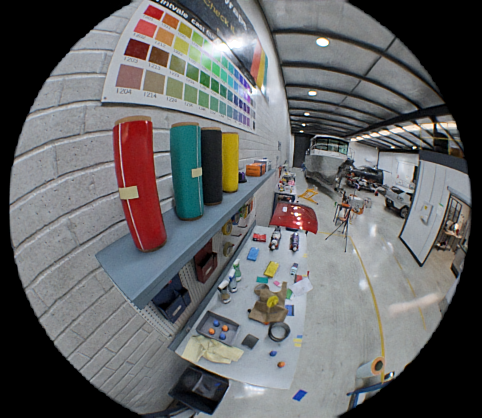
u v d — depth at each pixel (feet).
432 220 3.810
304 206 9.526
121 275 0.674
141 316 1.169
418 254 4.986
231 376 1.296
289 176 19.175
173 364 1.600
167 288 1.562
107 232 0.922
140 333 1.113
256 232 6.164
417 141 11.561
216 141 1.559
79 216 0.637
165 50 0.807
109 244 0.940
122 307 0.972
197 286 2.497
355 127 25.488
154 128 1.234
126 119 0.572
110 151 0.838
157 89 1.036
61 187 0.447
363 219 13.292
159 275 0.707
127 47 0.406
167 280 0.774
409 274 4.415
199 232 1.259
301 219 7.686
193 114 1.751
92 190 0.744
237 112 3.046
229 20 1.278
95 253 0.781
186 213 1.397
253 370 1.427
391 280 4.874
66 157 0.441
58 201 0.431
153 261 0.863
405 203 12.075
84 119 0.484
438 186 3.026
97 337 0.484
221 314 2.727
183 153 1.172
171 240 1.118
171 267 0.810
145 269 0.778
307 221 7.512
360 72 6.221
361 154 42.081
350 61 5.420
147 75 0.831
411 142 13.993
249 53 2.779
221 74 2.005
